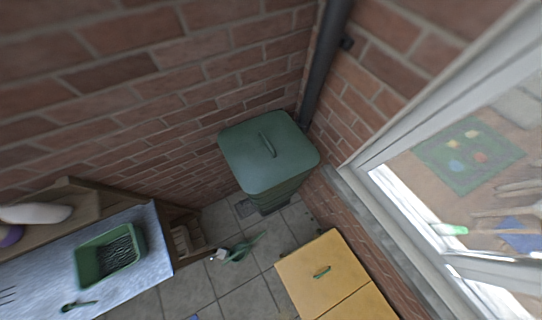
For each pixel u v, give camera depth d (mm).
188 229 1557
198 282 1562
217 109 719
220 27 466
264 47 576
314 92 642
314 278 1133
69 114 474
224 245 1694
